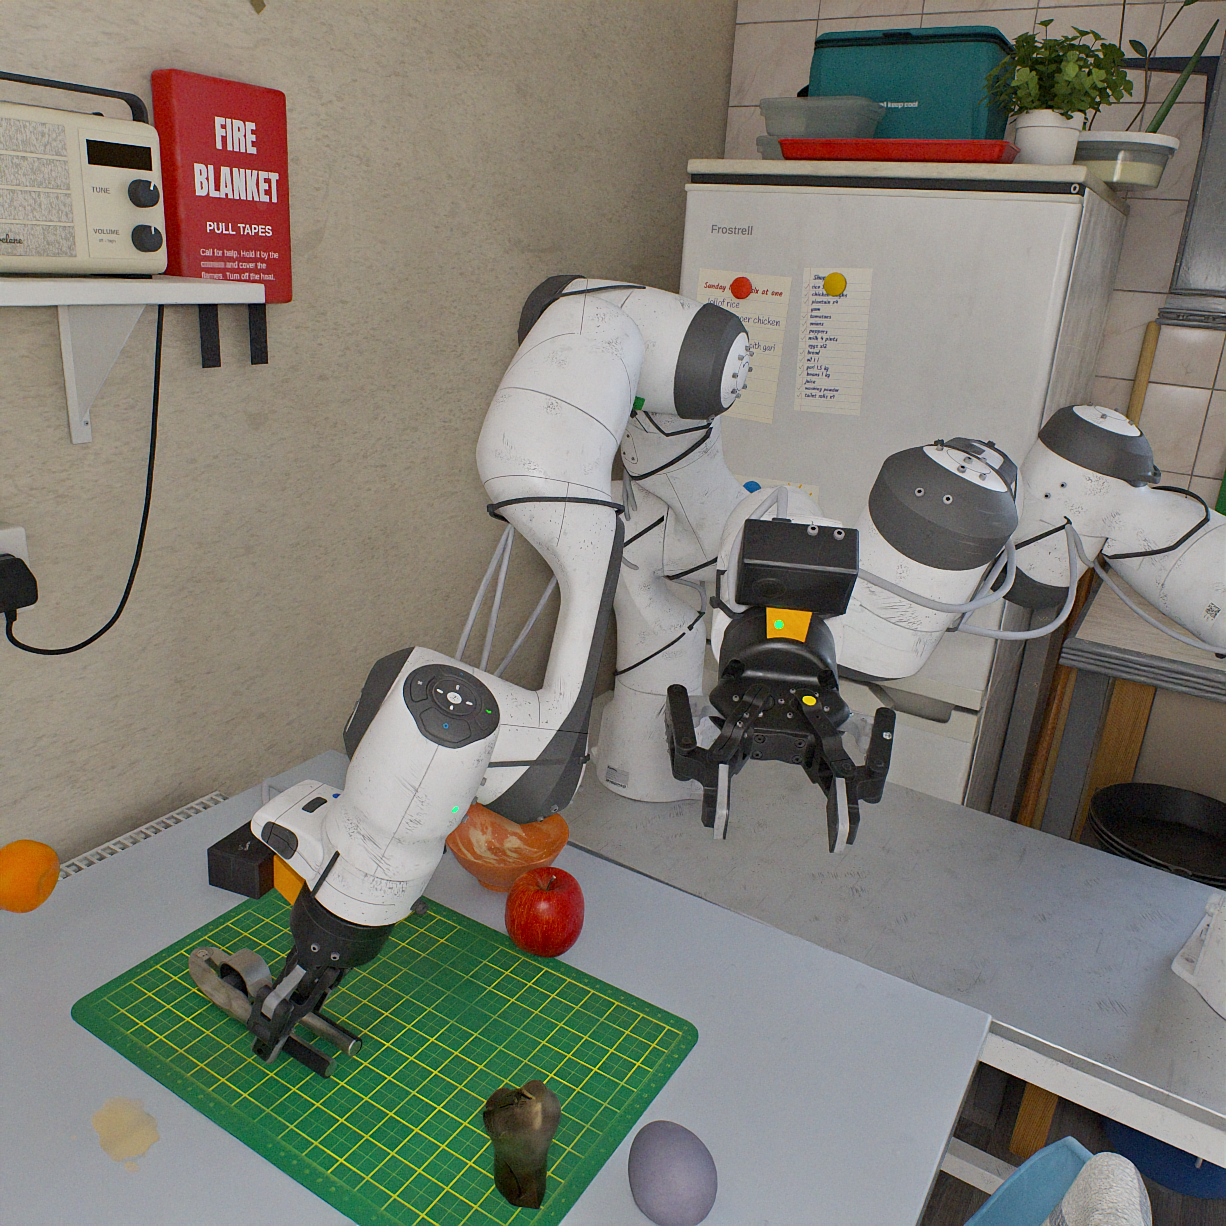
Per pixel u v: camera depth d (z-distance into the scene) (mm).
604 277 1800
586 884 1042
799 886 1101
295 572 1329
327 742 1455
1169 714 1890
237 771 1319
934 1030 868
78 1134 711
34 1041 790
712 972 924
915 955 1000
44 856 863
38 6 900
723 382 869
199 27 1038
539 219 1602
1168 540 964
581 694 780
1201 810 1765
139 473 1099
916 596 685
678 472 1068
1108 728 1940
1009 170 1247
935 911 1072
